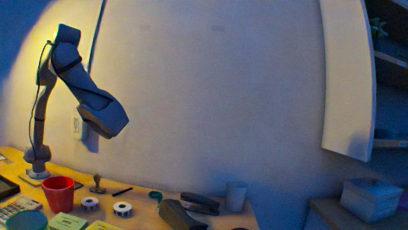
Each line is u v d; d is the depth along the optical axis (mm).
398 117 597
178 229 414
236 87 676
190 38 687
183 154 694
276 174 668
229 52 676
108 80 715
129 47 707
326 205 567
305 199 658
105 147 720
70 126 735
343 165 643
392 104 601
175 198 632
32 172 509
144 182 708
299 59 655
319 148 652
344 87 517
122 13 709
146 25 700
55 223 288
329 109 612
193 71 687
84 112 377
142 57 702
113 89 714
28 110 763
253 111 672
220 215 534
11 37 786
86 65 711
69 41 348
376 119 612
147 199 594
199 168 690
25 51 767
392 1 364
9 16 795
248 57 671
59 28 315
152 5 698
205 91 685
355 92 457
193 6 685
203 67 684
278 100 664
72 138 735
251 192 676
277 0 657
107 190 603
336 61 562
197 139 689
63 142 740
